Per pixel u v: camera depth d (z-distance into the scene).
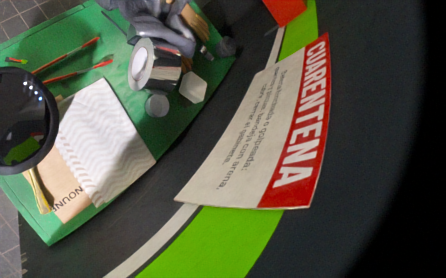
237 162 0.248
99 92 0.525
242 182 0.201
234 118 0.372
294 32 0.404
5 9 1.677
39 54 0.542
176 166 0.401
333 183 0.068
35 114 0.294
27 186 0.409
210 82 0.614
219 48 0.659
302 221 0.073
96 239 0.315
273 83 0.335
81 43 0.578
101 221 0.375
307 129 0.160
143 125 0.516
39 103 0.301
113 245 0.270
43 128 0.284
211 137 0.396
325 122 0.133
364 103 0.077
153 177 0.427
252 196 0.163
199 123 0.511
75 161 0.444
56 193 0.410
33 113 0.295
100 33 0.602
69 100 0.496
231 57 0.684
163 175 0.404
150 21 0.515
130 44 0.601
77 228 0.398
